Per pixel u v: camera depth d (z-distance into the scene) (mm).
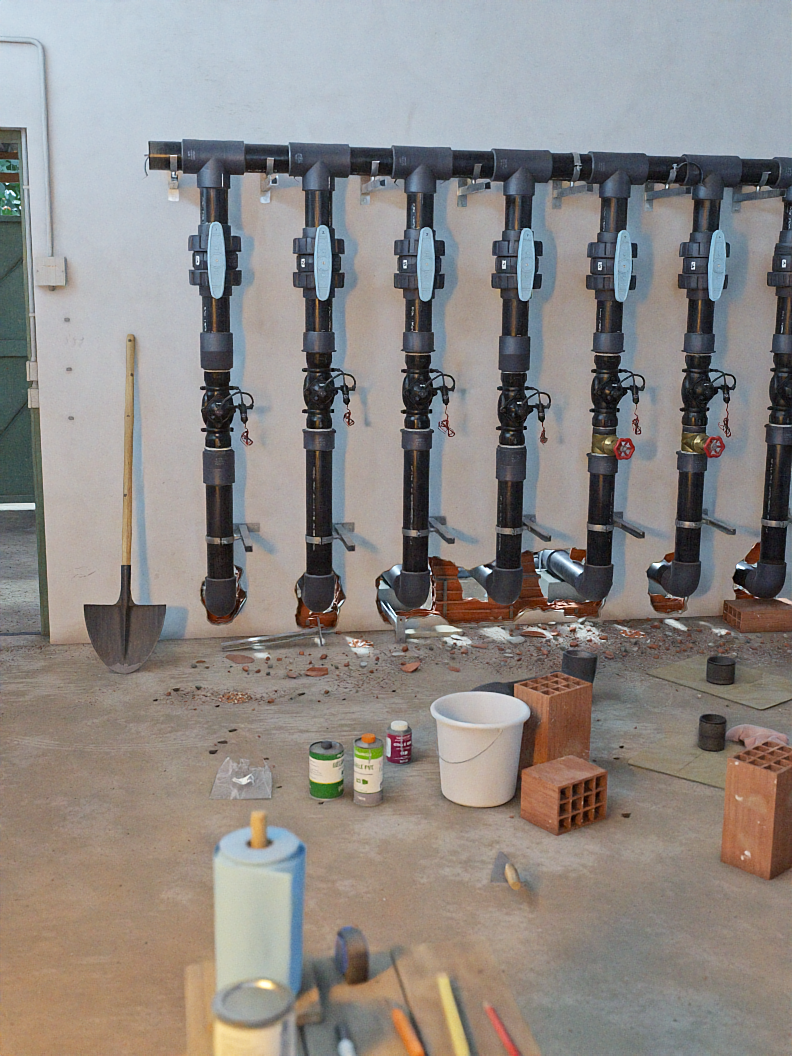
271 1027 1559
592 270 5177
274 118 5027
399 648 5271
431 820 3627
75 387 5086
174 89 4934
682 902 3171
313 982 1839
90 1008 2690
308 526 5151
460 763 3684
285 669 4978
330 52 5018
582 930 3031
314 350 4981
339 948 1880
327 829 3562
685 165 5125
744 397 5647
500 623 5643
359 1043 1725
